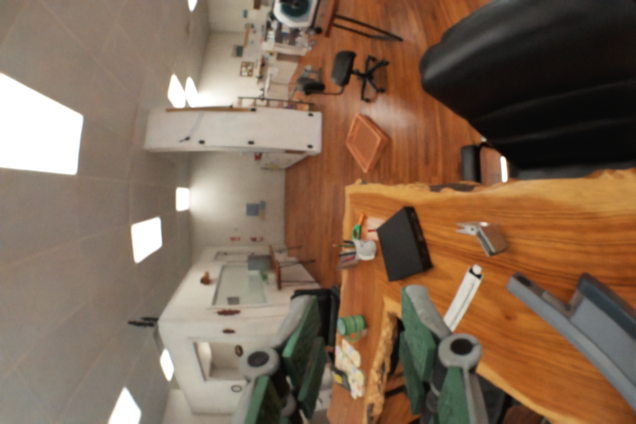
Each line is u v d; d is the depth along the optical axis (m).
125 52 1.545
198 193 5.983
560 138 0.236
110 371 1.288
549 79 0.142
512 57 0.162
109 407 0.981
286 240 6.538
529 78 0.170
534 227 0.271
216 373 4.711
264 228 6.686
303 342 0.083
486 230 0.334
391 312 0.726
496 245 0.313
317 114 3.524
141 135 2.591
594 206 0.140
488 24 0.161
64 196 1.073
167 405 2.242
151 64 2.341
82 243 1.337
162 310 3.307
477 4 0.663
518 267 0.301
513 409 0.500
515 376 0.237
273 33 3.717
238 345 5.054
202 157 5.916
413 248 0.581
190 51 4.056
